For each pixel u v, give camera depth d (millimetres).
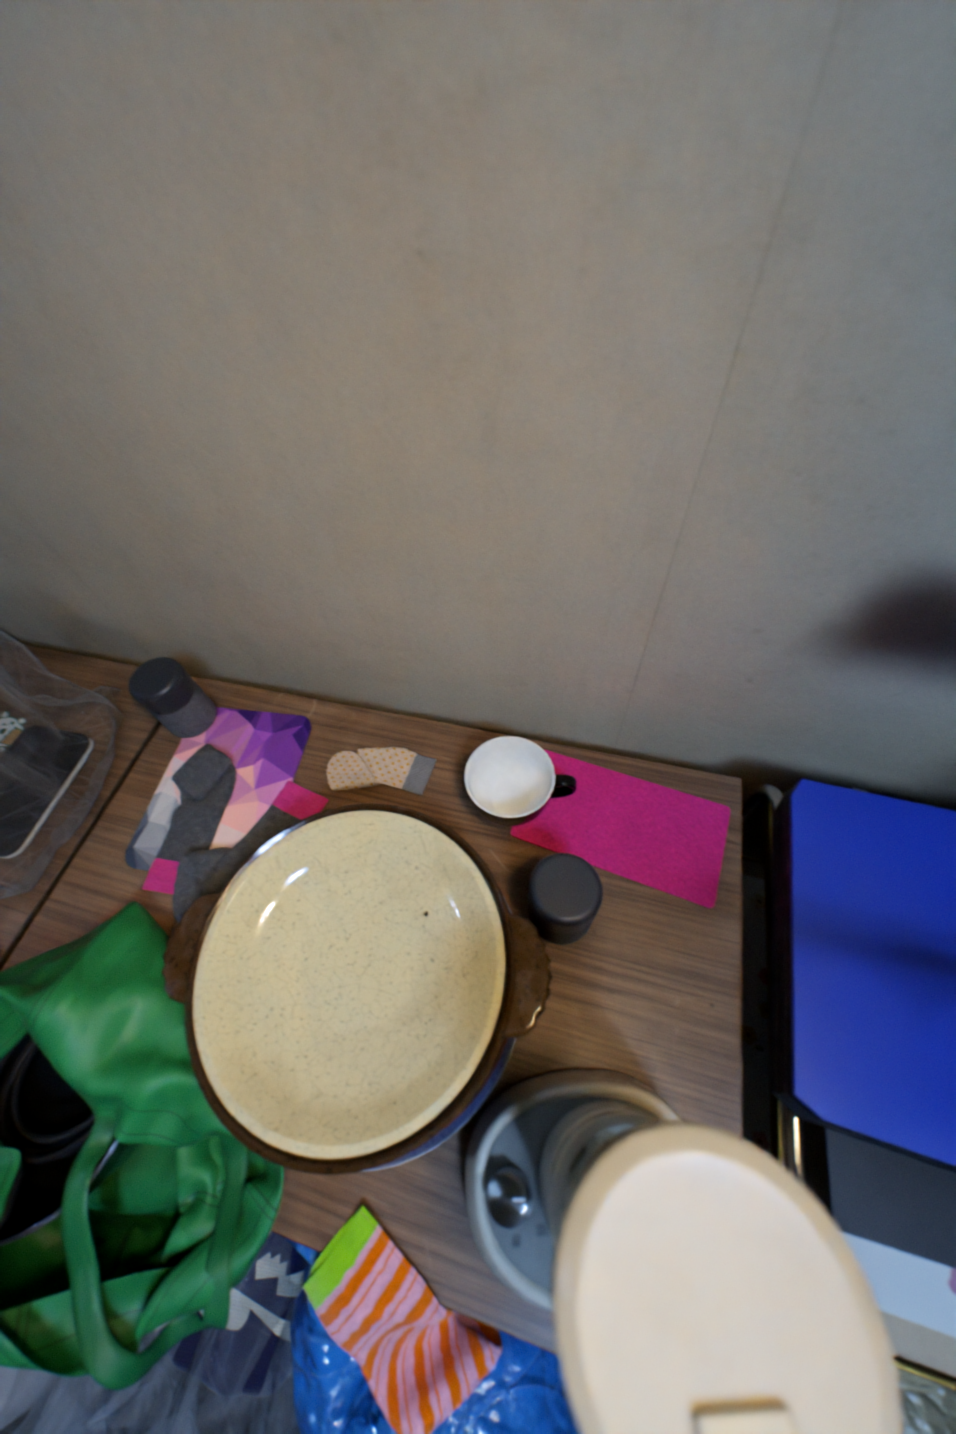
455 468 546
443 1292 514
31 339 552
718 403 433
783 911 607
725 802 750
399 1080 525
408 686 921
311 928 628
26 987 560
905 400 398
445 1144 574
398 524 627
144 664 817
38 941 732
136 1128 523
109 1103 534
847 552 509
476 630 749
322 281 436
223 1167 571
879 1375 217
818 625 588
